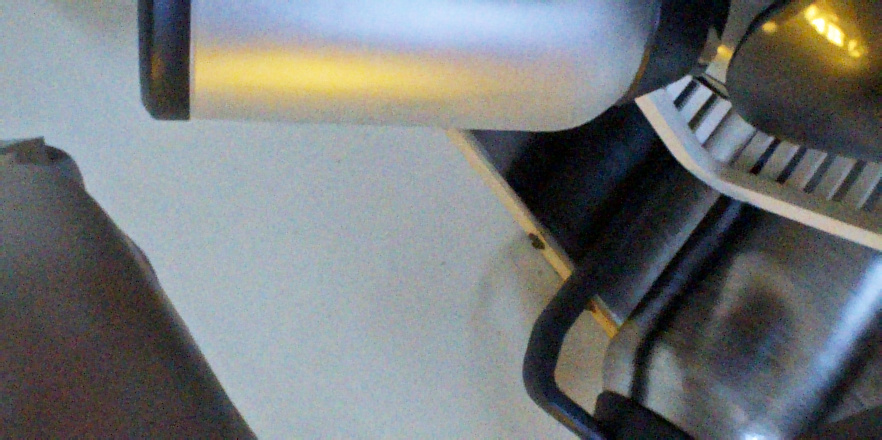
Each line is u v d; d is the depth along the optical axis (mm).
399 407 735
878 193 693
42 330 97
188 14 453
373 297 698
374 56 472
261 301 654
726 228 719
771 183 666
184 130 598
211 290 634
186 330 106
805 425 671
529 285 768
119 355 96
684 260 728
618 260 706
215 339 645
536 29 474
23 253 106
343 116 501
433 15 466
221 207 623
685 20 498
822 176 704
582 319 806
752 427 667
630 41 488
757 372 671
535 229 748
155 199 600
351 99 488
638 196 720
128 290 105
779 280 685
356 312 694
